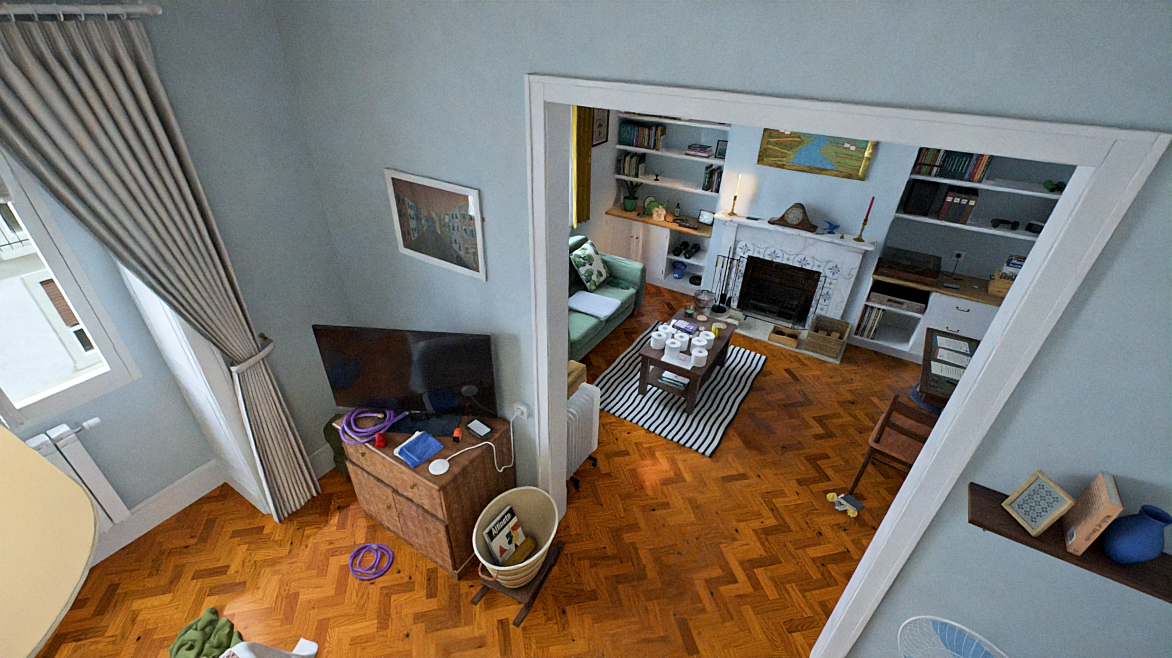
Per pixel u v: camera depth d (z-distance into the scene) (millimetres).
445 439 2705
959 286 4272
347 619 2700
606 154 5439
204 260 2380
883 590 1953
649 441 3821
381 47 2137
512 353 2583
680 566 2974
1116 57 1049
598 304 4625
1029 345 1344
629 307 5005
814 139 4338
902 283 4412
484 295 2498
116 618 2692
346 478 3496
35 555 507
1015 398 1432
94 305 2584
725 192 4966
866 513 3298
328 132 2592
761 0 1338
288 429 3031
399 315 3006
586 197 5117
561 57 1717
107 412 2776
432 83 2074
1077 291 1253
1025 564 1630
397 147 2361
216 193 2442
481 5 1793
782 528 3197
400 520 2901
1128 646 1569
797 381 4450
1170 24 993
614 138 5476
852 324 4870
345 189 2734
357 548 3034
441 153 2224
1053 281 1257
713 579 2909
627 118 5579
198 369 2624
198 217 2287
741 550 3065
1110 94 1077
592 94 1699
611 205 5899
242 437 2921
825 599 2817
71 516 570
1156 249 1144
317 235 2946
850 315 4842
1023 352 1359
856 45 1272
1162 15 993
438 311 2771
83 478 2671
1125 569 1355
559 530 3169
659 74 1566
